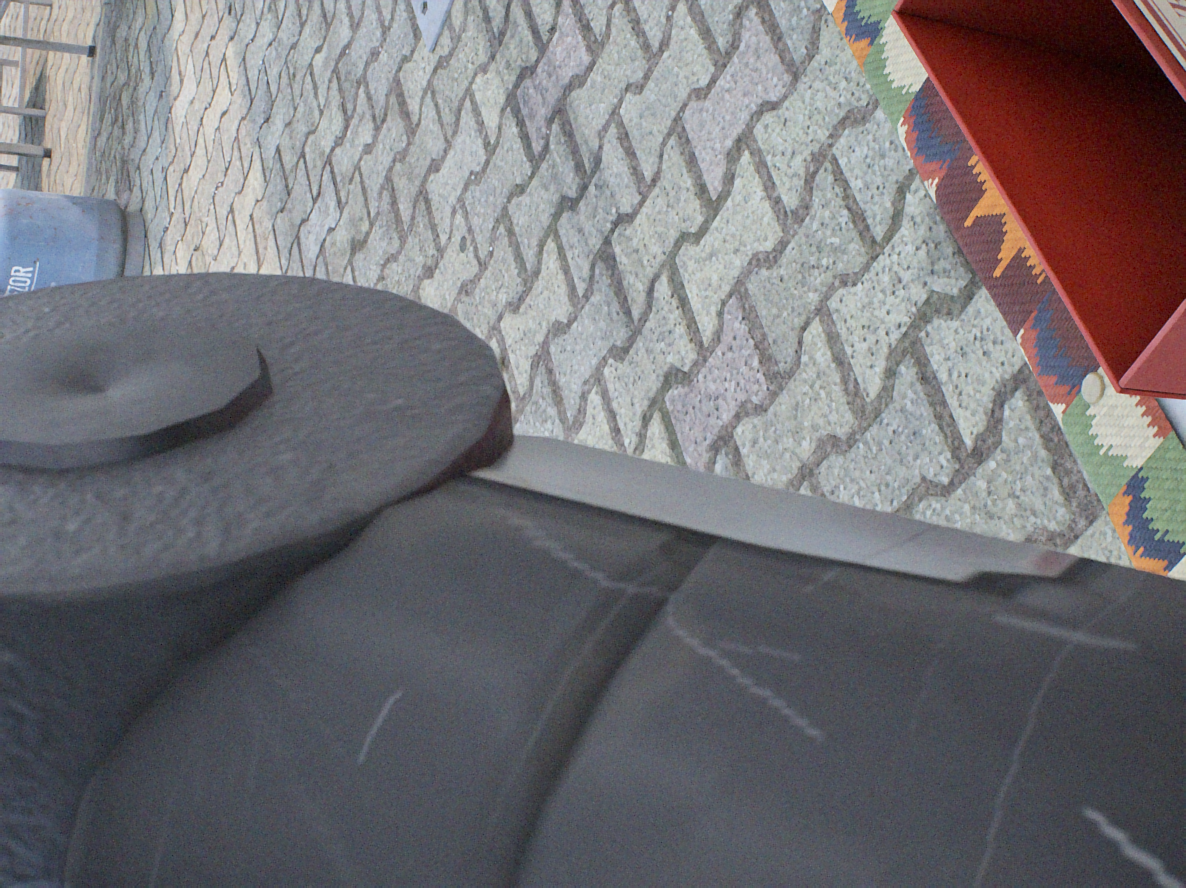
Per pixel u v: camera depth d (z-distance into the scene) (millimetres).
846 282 1963
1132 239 453
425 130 3106
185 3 4777
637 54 2423
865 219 1937
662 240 2332
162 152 4872
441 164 3032
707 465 2204
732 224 2180
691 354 2248
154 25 5087
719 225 2207
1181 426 528
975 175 618
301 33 3800
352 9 3505
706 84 2258
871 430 1903
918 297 1843
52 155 6474
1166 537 527
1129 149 489
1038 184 452
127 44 5408
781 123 2093
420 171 3114
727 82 2208
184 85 4702
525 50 2752
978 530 1736
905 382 1855
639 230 2389
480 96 2897
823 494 1979
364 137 3387
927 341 1825
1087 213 452
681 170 2298
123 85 5426
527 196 2711
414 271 3108
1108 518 1576
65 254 4845
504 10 2836
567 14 2627
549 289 2625
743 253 2153
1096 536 1588
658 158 2359
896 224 1887
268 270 3888
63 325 51
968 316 1768
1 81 7232
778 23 2116
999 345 1724
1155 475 533
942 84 468
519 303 2720
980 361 1748
